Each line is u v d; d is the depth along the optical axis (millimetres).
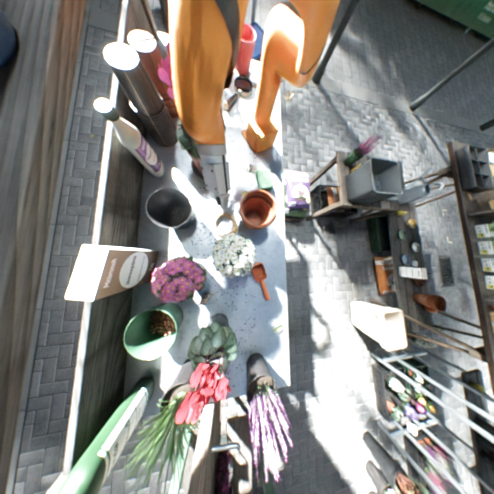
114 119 272
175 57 142
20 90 109
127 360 374
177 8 120
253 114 440
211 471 450
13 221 99
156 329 385
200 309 424
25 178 104
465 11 2457
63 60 126
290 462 1210
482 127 2427
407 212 1470
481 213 848
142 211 423
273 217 383
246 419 983
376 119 1934
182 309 414
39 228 111
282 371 453
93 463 221
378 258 1576
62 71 125
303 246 1475
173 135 441
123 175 355
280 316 473
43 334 979
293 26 257
